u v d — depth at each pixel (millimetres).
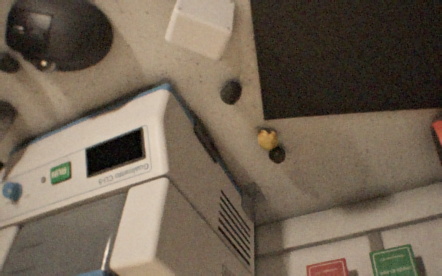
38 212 482
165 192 411
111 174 448
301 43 453
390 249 590
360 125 567
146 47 457
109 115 493
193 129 526
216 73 491
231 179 628
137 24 431
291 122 561
